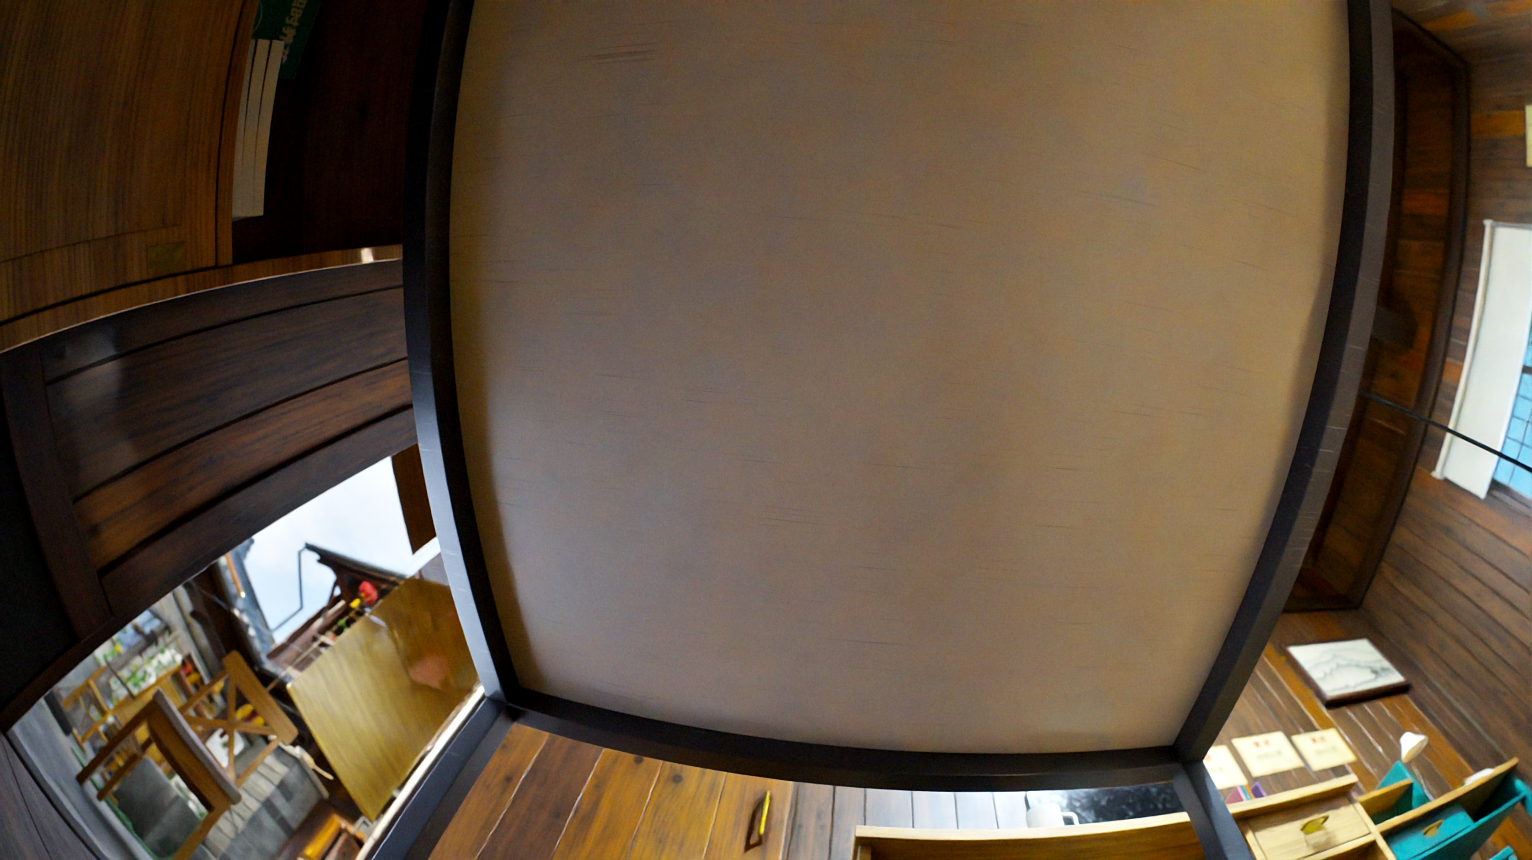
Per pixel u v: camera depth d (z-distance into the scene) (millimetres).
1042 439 649
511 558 715
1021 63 510
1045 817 954
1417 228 2337
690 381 629
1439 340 2221
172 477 386
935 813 1558
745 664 764
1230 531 691
